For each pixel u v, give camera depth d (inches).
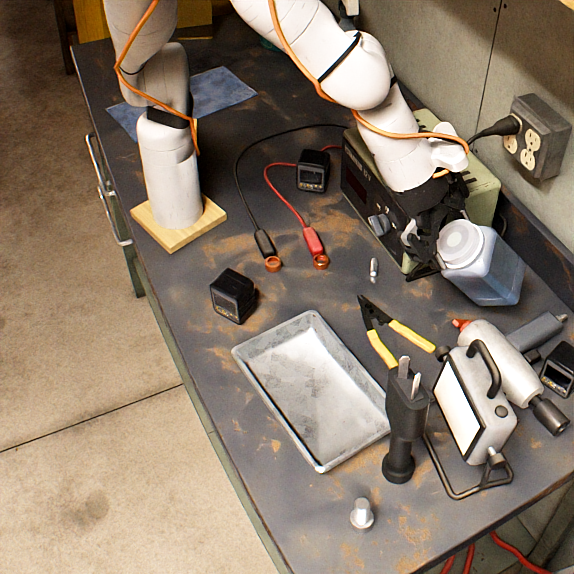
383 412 36.88
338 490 32.91
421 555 31.04
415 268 44.30
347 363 38.45
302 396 36.74
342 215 48.92
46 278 77.49
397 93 33.32
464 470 35.34
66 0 114.84
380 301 43.51
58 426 63.05
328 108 58.67
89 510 57.12
